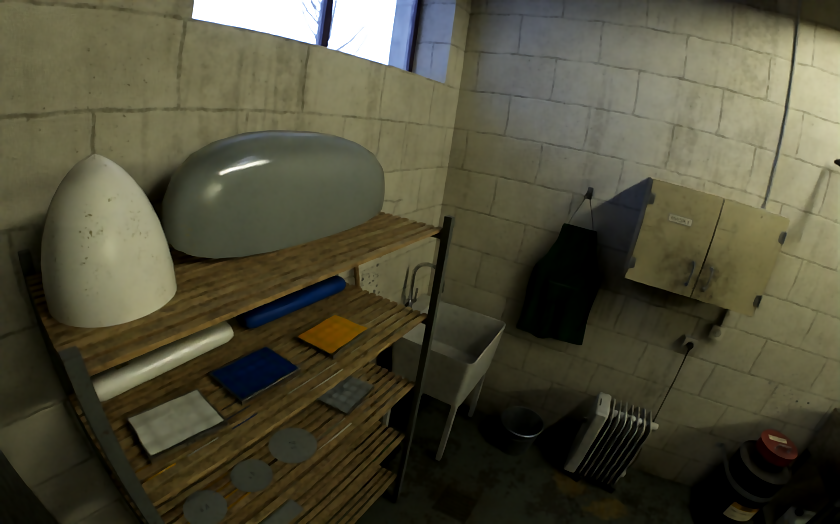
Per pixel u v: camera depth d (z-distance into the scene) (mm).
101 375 704
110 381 703
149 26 672
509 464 2129
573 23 1675
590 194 1820
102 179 474
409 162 1888
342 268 843
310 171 914
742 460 1412
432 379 1966
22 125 511
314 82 1193
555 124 1888
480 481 1989
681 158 1586
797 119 1199
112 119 687
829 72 1035
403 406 2590
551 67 1809
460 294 2462
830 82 1046
